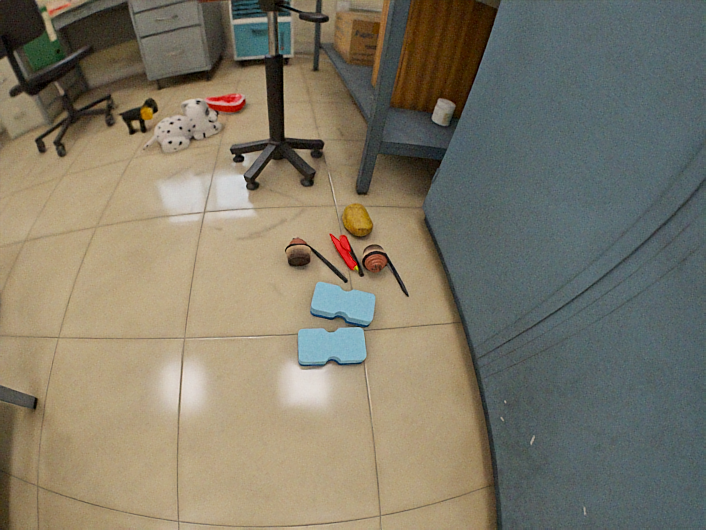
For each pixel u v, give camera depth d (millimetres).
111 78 1656
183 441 494
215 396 542
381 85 515
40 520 359
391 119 731
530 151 315
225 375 564
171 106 1222
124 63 1578
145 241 743
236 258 709
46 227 798
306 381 560
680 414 90
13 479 394
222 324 620
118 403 523
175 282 674
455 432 497
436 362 575
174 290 663
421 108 775
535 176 318
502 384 428
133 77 1654
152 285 670
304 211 792
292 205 804
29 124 1321
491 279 467
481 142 433
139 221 784
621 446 161
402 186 862
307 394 547
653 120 97
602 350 219
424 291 664
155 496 433
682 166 80
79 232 774
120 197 848
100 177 922
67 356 568
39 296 653
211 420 518
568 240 274
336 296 615
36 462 429
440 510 418
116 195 855
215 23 1267
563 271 289
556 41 181
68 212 829
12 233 799
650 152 117
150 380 553
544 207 312
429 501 430
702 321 78
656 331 139
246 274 685
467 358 577
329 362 579
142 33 1017
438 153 684
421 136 687
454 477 450
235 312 635
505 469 379
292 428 513
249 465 476
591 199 222
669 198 107
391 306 644
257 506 437
